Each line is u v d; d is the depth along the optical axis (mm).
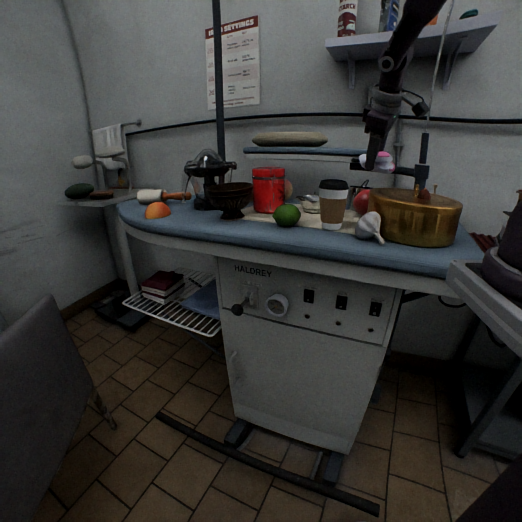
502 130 805
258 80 1102
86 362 1396
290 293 679
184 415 1131
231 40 1065
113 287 2150
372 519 722
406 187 1041
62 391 695
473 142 860
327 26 900
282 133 976
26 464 525
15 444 505
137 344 1578
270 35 997
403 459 893
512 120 758
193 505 769
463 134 865
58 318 752
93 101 1562
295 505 772
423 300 1192
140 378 1324
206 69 1171
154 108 1387
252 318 764
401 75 440
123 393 1219
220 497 797
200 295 1024
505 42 720
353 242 538
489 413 752
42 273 1560
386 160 620
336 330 665
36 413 573
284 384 825
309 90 1041
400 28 349
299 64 1008
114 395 1201
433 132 910
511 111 774
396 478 830
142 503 766
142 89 1368
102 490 795
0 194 1266
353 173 1114
